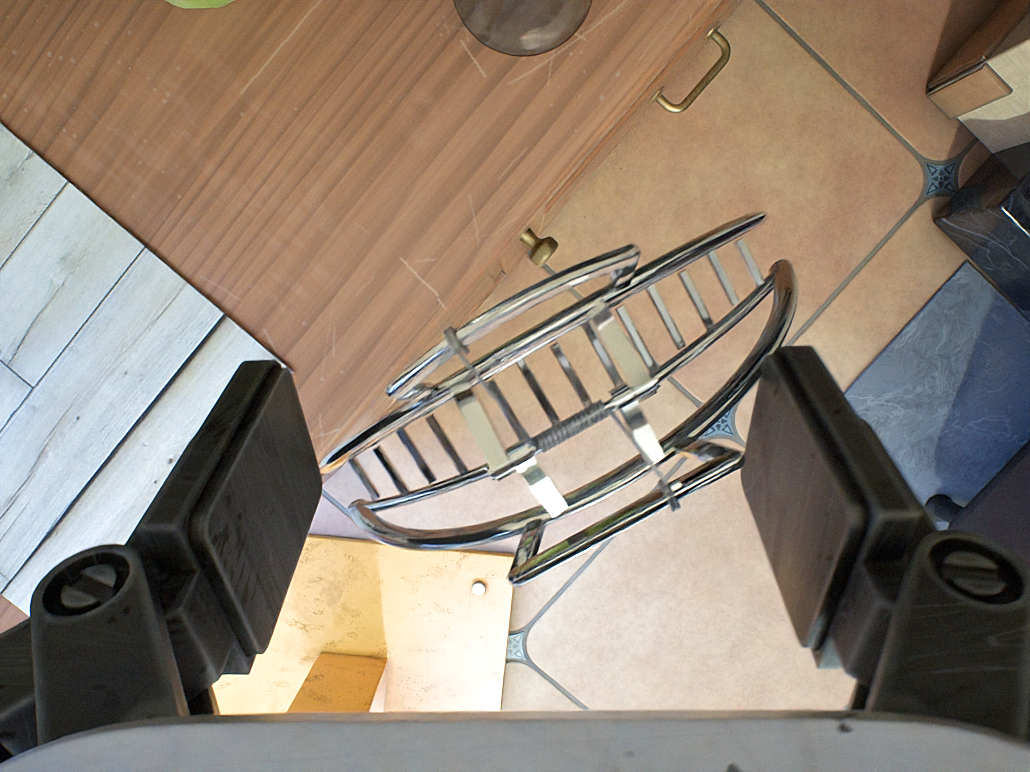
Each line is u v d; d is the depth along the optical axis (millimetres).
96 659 69
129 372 309
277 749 54
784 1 879
